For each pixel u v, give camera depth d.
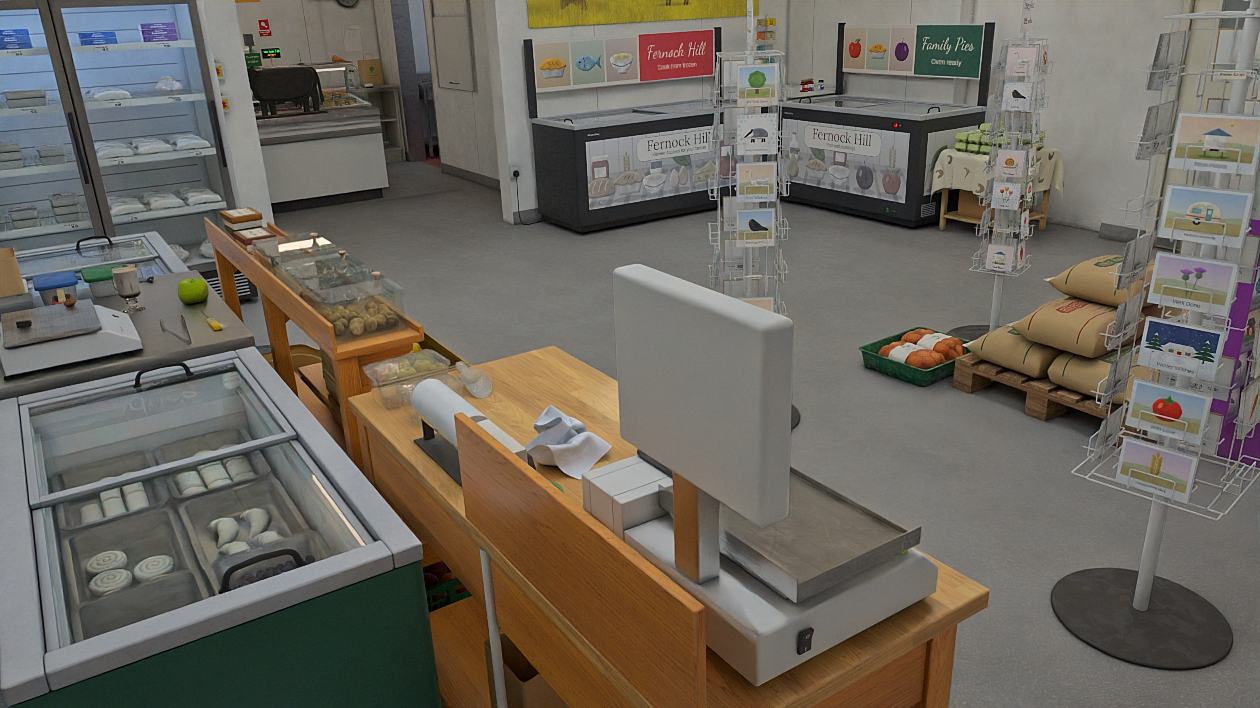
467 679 2.263
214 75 5.641
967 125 7.203
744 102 3.549
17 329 2.516
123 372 2.558
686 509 1.296
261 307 6.014
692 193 7.940
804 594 1.244
